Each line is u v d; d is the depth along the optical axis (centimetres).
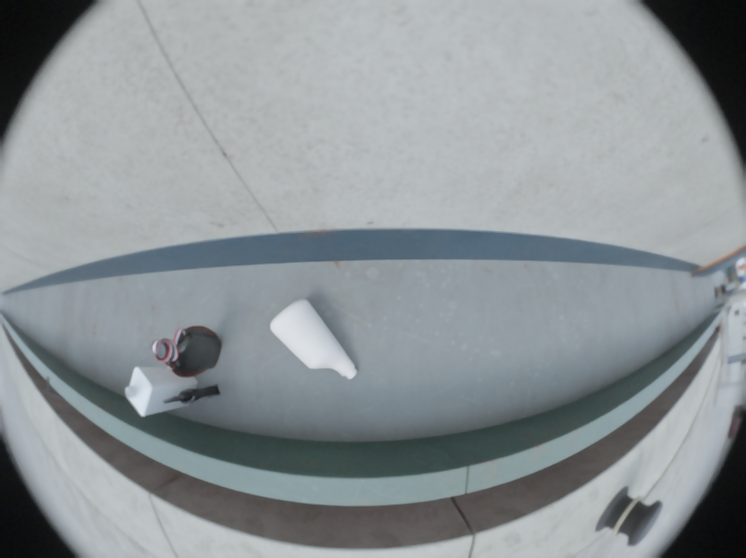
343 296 56.1
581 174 23.2
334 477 28.3
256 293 56.0
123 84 7.9
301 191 31.2
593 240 43.1
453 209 36.5
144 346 51.8
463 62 12.9
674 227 26.2
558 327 54.3
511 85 14.0
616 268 59.1
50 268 36.5
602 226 35.9
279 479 27.7
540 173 25.3
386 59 13.4
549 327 54.4
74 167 12.2
